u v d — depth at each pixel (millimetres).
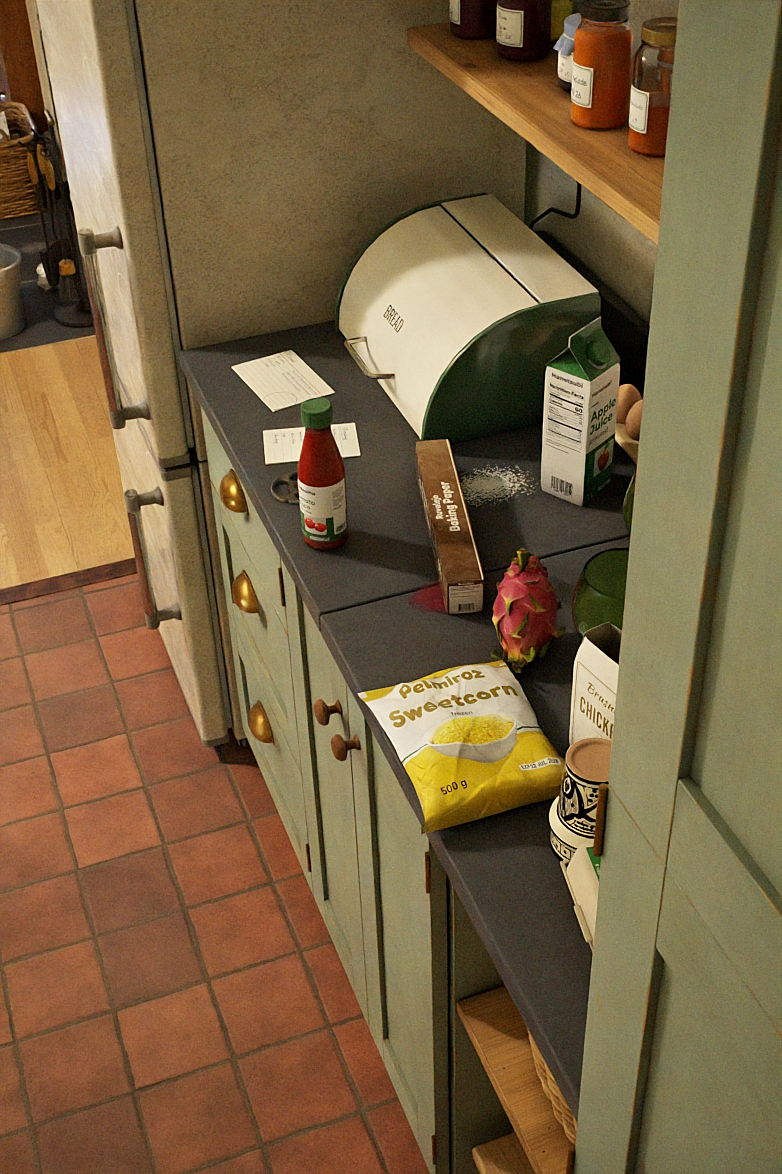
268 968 2387
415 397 1959
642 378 2059
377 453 1952
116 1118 2177
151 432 2351
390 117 2136
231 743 2814
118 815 2671
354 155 2151
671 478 719
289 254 2208
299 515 1841
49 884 2545
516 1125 1572
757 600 683
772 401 628
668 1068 944
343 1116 2168
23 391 3933
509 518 1821
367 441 1977
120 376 2575
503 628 1581
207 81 2009
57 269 4226
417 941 1701
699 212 633
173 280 2171
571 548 1768
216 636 2613
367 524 1821
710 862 786
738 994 793
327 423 1679
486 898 1339
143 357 2230
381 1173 2094
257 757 2607
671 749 798
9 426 3789
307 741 2078
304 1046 2266
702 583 715
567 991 1255
